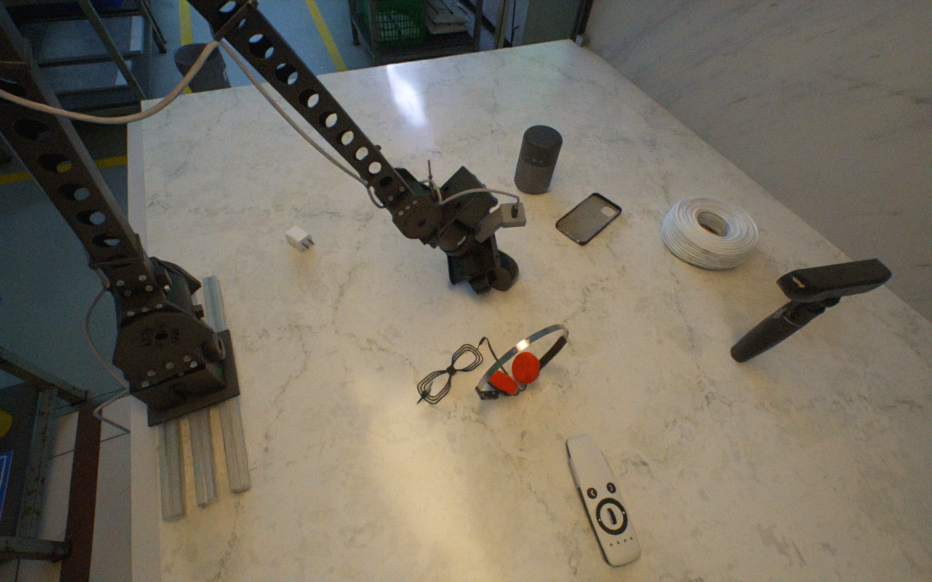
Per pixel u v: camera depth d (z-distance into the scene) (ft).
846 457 1.990
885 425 2.105
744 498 1.843
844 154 2.661
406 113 3.397
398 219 1.699
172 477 1.652
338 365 2.058
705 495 1.837
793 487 1.888
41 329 4.915
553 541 1.686
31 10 8.066
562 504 1.769
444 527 1.684
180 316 1.436
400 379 2.041
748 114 3.122
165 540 1.584
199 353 1.658
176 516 1.594
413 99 3.528
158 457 1.751
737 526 1.774
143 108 3.154
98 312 5.104
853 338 2.412
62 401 4.454
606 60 4.217
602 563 1.654
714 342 2.318
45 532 3.773
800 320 1.866
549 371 2.132
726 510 1.808
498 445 1.892
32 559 3.437
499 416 1.972
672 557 1.686
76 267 5.461
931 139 2.285
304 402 1.937
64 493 3.962
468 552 1.640
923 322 2.527
